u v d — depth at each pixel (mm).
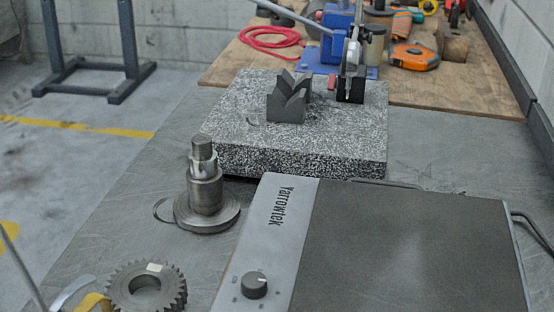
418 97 1070
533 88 1013
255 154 769
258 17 1543
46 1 2998
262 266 534
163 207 736
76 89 3090
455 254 531
